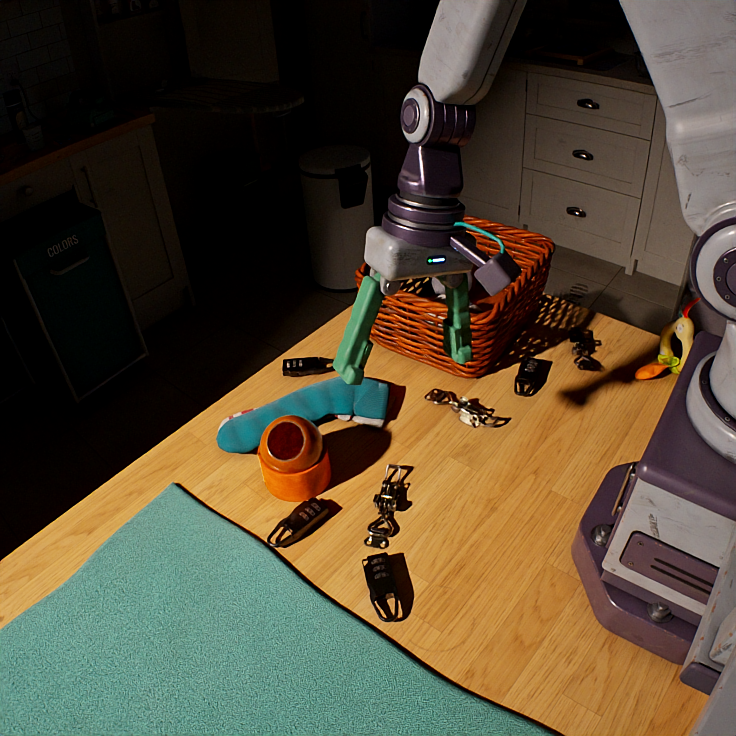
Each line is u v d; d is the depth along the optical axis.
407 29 3.023
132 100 2.381
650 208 2.365
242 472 0.699
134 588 0.572
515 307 0.789
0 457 1.971
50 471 1.908
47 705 0.465
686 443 0.402
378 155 3.262
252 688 0.484
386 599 0.555
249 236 3.184
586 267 2.702
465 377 0.799
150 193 2.263
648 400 0.739
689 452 0.395
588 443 0.692
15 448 2.005
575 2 2.575
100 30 2.279
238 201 3.056
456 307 0.534
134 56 2.518
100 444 2.003
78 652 0.512
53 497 1.815
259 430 0.725
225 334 2.475
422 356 0.826
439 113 0.413
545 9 2.786
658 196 2.318
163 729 0.453
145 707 0.469
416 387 0.797
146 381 2.266
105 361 2.127
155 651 0.515
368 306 0.488
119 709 0.466
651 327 2.306
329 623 0.533
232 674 0.496
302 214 3.353
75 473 1.897
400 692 0.474
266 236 3.167
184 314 2.622
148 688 0.484
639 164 2.295
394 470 0.686
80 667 0.499
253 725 0.456
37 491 1.837
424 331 0.782
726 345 0.381
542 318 0.899
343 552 0.602
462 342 0.556
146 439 2.012
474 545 0.596
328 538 0.617
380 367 0.835
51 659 0.504
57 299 1.870
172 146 2.907
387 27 2.900
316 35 3.069
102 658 0.508
